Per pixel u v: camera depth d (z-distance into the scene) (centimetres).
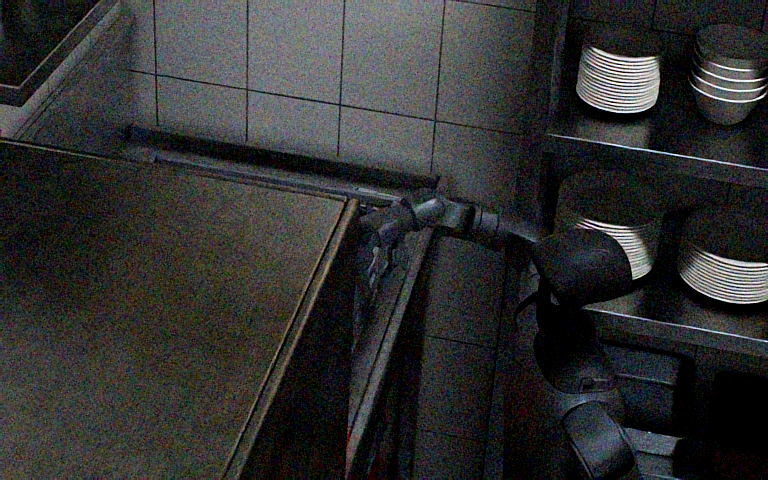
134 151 297.8
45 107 258.1
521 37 275.5
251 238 158.1
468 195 295.2
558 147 244.8
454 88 284.0
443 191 287.6
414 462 333.2
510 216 230.9
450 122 287.8
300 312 147.4
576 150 244.3
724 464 277.3
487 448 279.9
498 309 307.2
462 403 321.7
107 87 286.2
